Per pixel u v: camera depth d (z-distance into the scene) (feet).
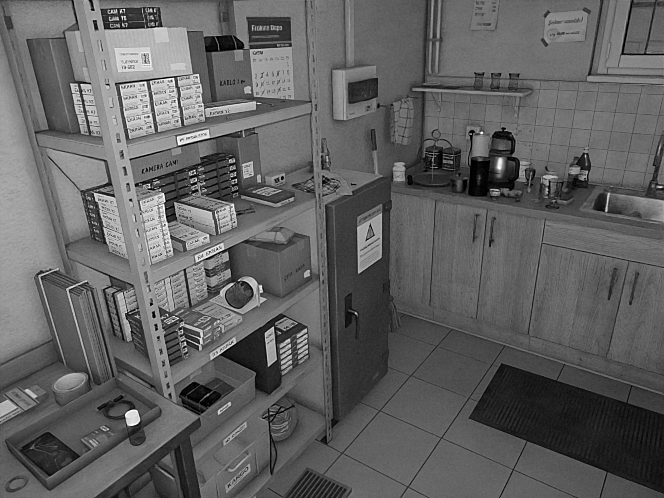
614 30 8.694
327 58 7.999
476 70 10.119
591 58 8.988
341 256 6.801
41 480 3.852
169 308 5.910
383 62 9.339
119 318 5.431
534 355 9.762
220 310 5.936
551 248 8.670
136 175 5.171
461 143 10.790
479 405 8.548
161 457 4.383
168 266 4.651
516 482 7.142
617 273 8.197
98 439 4.227
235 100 5.518
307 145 8.065
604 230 8.082
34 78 4.641
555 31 9.088
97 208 4.970
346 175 7.566
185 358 5.220
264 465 6.924
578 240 8.367
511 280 9.300
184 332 5.406
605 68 9.025
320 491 5.248
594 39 8.850
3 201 4.654
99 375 4.840
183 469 4.647
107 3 5.030
